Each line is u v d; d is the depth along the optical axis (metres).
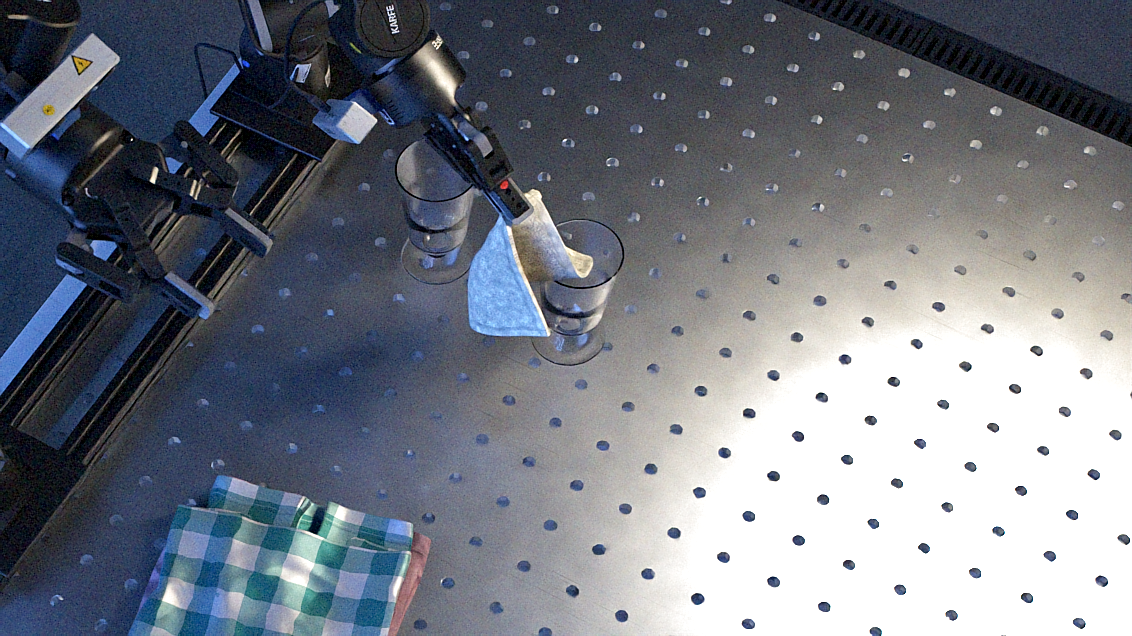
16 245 2.682
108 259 1.610
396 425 1.561
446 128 1.263
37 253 2.674
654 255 1.603
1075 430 1.510
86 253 1.037
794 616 1.470
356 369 1.584
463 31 1.709
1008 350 1.542
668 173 1.633
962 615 1.459
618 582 1.492
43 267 2.664
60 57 1.020
